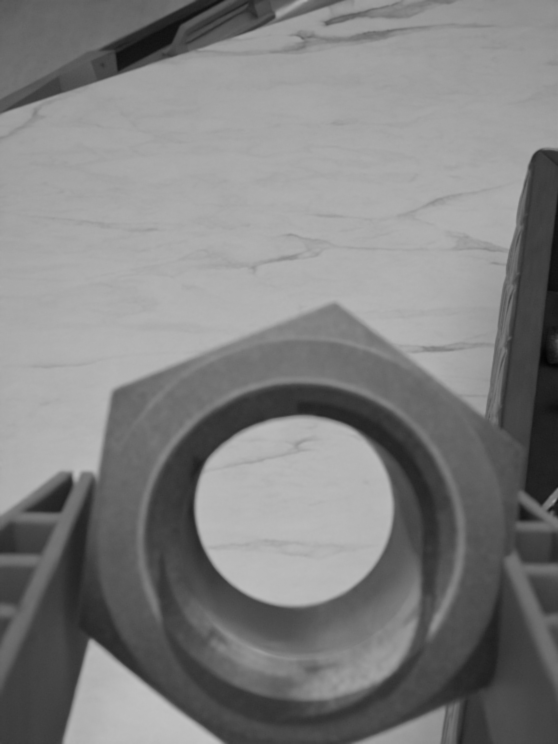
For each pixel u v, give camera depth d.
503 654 0.132
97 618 0.134
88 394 0.468
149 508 0.133
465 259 0.507
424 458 0.134
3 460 0.451
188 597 0.135
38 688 0.122
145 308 0.492
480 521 0.133
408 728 0.394
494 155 0.542
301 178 0.534
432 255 0.509
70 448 0.454
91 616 0.134
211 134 0.549
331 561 0.428
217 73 0.572
